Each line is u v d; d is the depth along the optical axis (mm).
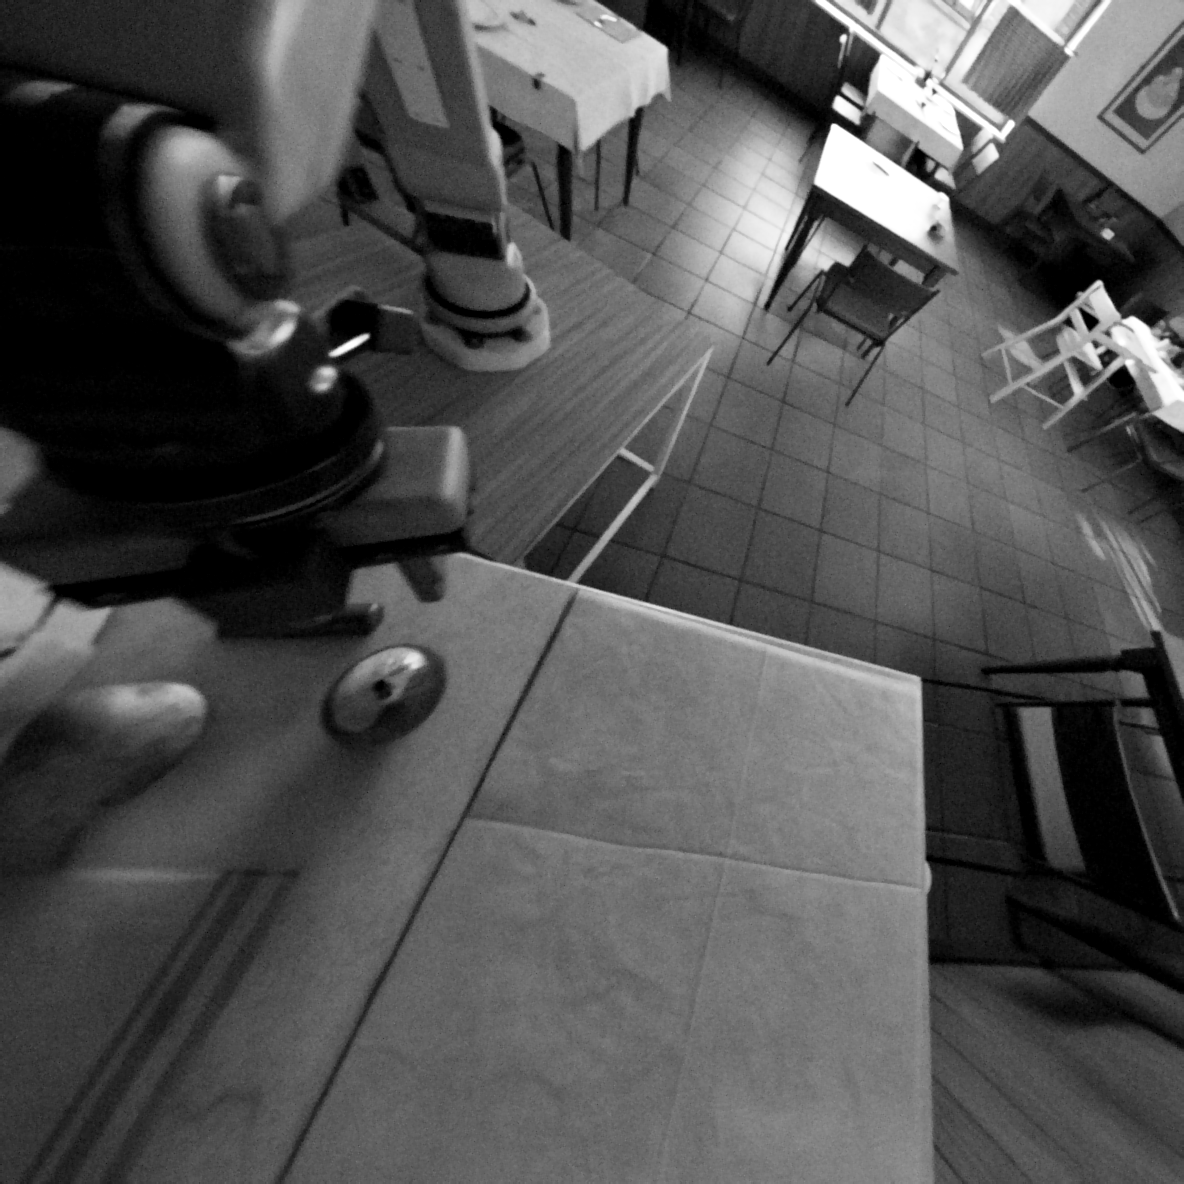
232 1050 266
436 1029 298
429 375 607
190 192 90
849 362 2427
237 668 344
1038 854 1031
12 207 75
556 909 349
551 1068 310
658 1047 336
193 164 92
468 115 373
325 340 145
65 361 96
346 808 332
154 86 96
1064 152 4126
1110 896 814
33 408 97
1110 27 3412
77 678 309
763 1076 353
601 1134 305
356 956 302
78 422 102
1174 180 4164
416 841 339
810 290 2632
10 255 77
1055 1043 847
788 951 398
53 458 120
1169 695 1165
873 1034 394
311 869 312
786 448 1892
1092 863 855
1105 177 4220
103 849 281
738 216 2699
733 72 3929
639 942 360
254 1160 253
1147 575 2670
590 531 1354
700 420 1764
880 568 1782
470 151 410
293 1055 274
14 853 268
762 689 503
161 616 340
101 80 92
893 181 2150
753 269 2477
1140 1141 641
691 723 456
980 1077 708
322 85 131
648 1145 311
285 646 361
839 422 2133
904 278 1517
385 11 291
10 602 255
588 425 674
